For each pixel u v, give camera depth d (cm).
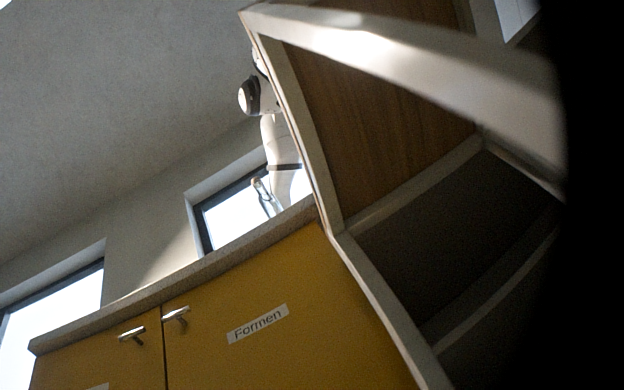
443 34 13.1
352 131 49.5
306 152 48.2
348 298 50.5
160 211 253.3
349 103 47.9
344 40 21.2
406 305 81.4
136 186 308.6
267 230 71.5
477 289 77.9
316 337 48.8
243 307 63.3
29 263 308.6
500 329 35.0
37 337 86.4
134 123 290.3
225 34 264.3
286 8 33.0
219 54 270.0
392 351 38.2
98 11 259.3
